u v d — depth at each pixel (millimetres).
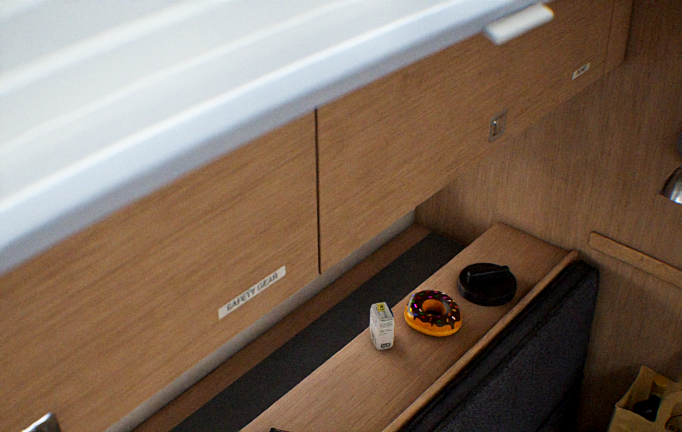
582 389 1816
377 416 1321
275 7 347
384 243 1835
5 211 324
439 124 951
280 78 407
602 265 1610
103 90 301
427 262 1776
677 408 1618
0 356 598
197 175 683
